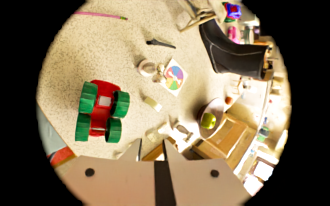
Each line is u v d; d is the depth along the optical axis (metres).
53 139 0.401
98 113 0.234
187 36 0.370
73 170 0.052
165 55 0.341
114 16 0.219
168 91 0.388
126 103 0.208
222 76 0.585
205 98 0.536
